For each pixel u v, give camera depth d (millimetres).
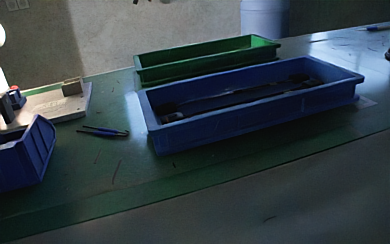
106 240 295
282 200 317
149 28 2494
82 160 443
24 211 347
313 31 2980
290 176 352
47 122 482
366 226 266
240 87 605
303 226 280
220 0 2566
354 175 335
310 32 2975
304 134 432
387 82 571
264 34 2317
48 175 415
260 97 535
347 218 279
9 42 2197
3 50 2208
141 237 294
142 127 520
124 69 898
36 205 355
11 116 589
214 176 370
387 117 444
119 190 367
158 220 314
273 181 348
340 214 285
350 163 356
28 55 2283
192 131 424
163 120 489
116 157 439
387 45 822
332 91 478
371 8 3072
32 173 387
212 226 297
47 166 438
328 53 804
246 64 751
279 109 458
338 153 379
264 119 457
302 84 573
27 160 373
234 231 287
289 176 352
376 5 3075
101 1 2283
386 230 258
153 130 397
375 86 560
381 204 288
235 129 444
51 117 582
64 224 320
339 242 256
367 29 1012
